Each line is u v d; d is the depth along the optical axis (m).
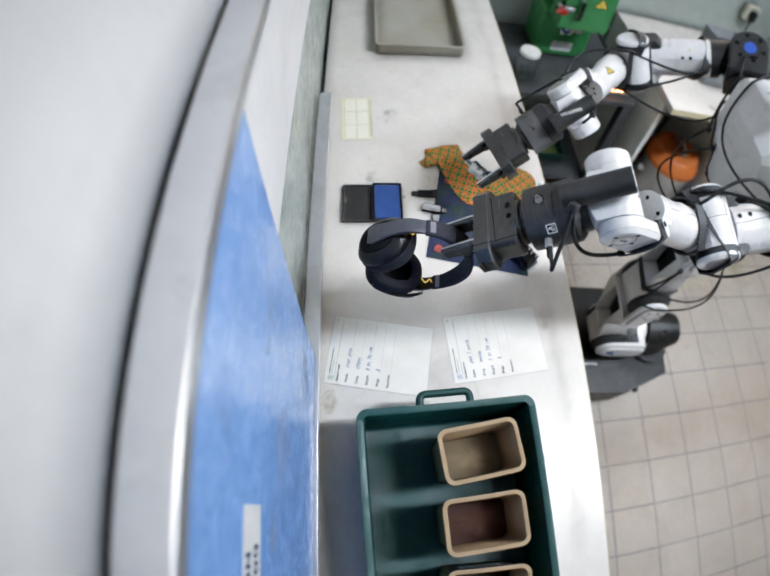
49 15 0.136
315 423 0.816
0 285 0.126
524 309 1.029
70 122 0.163
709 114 1.479
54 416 0.153
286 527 0.481
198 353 0.218
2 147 0.123
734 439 1.771
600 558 0.793
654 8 1.721
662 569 1.527
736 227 0.647
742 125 0.750
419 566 0.782
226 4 0.363
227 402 0.291
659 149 2.042
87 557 0.160
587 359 1.749
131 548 0.166
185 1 0.271
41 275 0.150
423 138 1.242
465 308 1.025
